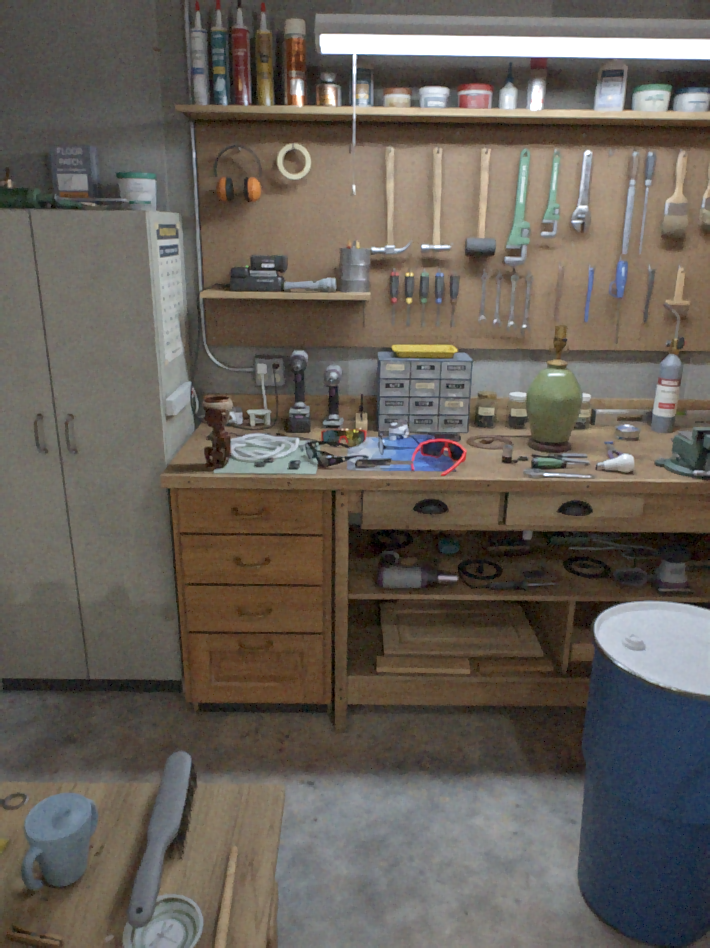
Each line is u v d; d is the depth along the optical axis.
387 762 2.218
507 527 2.114
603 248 2.414
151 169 2.355
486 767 2.203
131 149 2.335
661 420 2.479
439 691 2.299
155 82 2.272
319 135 2.300
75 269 2.049
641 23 1.809
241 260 2.424
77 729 2.344
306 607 2.191
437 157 2.285
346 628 2.223
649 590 2.245
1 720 2.382
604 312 2.482
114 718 2.399
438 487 2.020
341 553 2.140
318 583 2.164
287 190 2.353
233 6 2.206
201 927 0.888
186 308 2.480
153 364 2.138
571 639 2.484
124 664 2.474
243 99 2.159
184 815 1.060
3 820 1.073
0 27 2.222
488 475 2.042
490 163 2.328
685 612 1.752
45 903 0.944
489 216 2.380
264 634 2.221
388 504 2.079
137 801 1.112
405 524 2.111
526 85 2.278
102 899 0.950
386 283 2.474
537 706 2.487
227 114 2.173
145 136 2.323
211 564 2.143
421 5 2.206
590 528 2.116
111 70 2.261
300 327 2.497
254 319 2.487
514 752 2.267
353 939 1.666
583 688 2.296
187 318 2.496
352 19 1.805
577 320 2.491
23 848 1.026
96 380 2.153
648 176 2.309
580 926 1.704
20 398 2.170
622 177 2.342
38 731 2.333
